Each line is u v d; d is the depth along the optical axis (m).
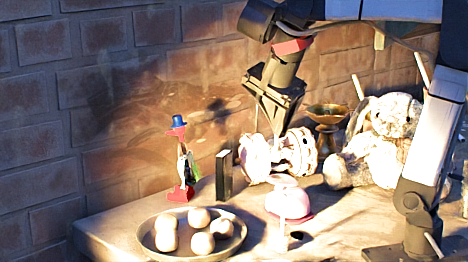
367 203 1.311
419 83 2.078
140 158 1.351
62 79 1.186
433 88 0.987
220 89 1.467
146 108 1.336
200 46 1.401
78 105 1.221
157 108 1.357
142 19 1.280
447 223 1.222
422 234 1.057
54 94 1.185
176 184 1.445
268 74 1.090
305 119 1.714
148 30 1.295
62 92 1.192
